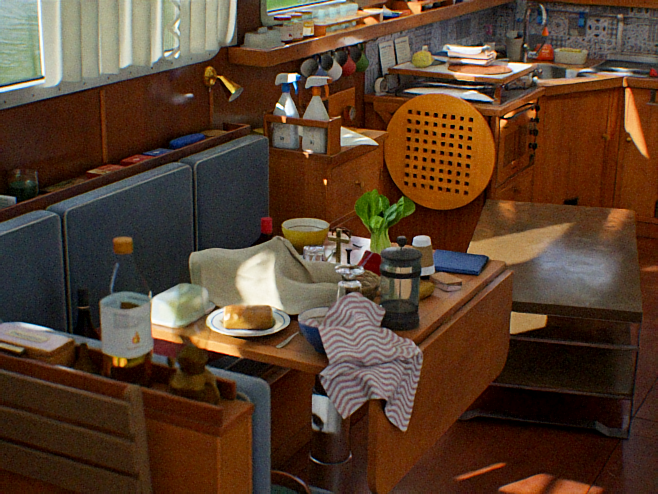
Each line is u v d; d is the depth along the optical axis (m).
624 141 5.792
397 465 2.627
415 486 3.452
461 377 2.938
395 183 5.113
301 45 4.235
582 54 6.039
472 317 2.941
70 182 3.356
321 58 4.600
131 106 3.644
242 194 3.890
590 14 6.188
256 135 3.990
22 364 2.089
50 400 1.975
